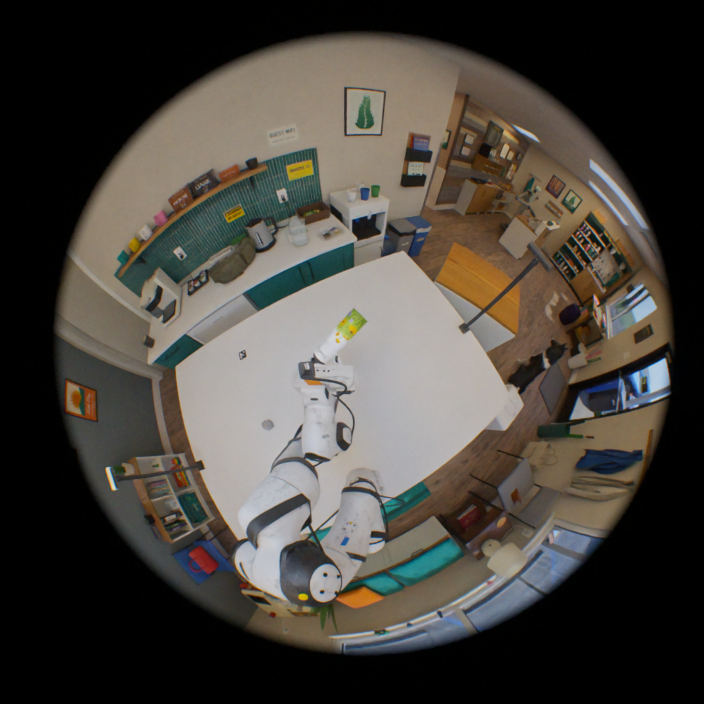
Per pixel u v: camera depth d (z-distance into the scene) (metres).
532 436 1.416
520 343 1.873
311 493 0.240
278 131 0.517
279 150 0.655
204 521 0.784
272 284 1.094
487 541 0.581
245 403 0.771
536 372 1.374
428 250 2.366
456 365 0.888
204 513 0.863
